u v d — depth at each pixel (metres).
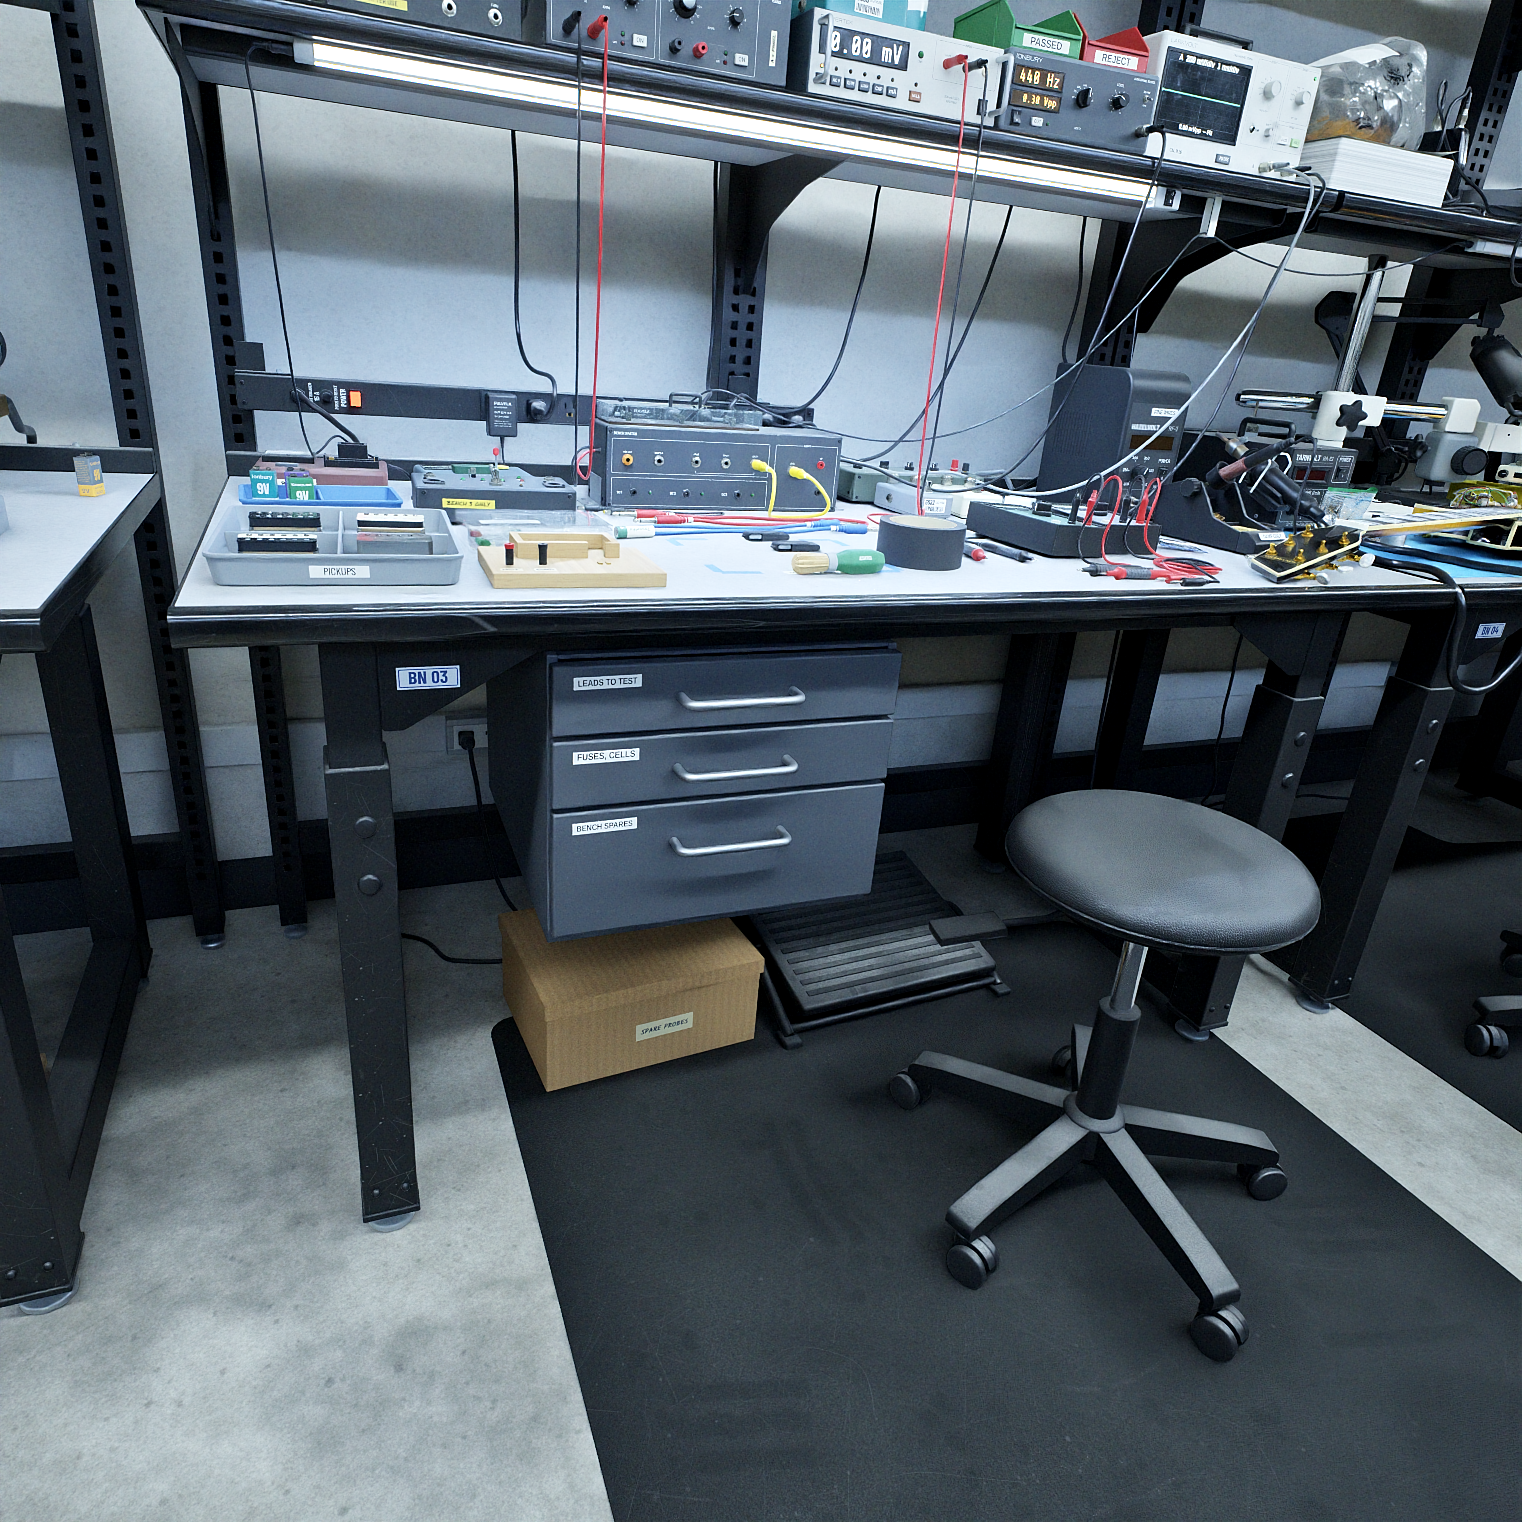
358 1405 1.035
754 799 1.160
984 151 1.298
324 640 0.874
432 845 1.939
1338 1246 1.321
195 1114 1.381
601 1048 1.483
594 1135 1.397
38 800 1.660
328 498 1.272
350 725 0.978
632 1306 1.159
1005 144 1.298
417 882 1.957
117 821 1.489
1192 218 1.704
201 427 1.548
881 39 1.247
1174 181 1.409
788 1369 1.103
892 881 1.892
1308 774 2.820
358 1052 1.110
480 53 1.059
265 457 1.324
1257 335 2.203
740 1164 1.369
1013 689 2.058
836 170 1.537
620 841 1.115
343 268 1.538
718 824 1.154
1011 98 1.341
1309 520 1.749
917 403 1.968
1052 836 1.166
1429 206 1.585
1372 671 2.727
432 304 1.599
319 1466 0.979
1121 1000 1.256
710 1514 0.963
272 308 1.524
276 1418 1.017
